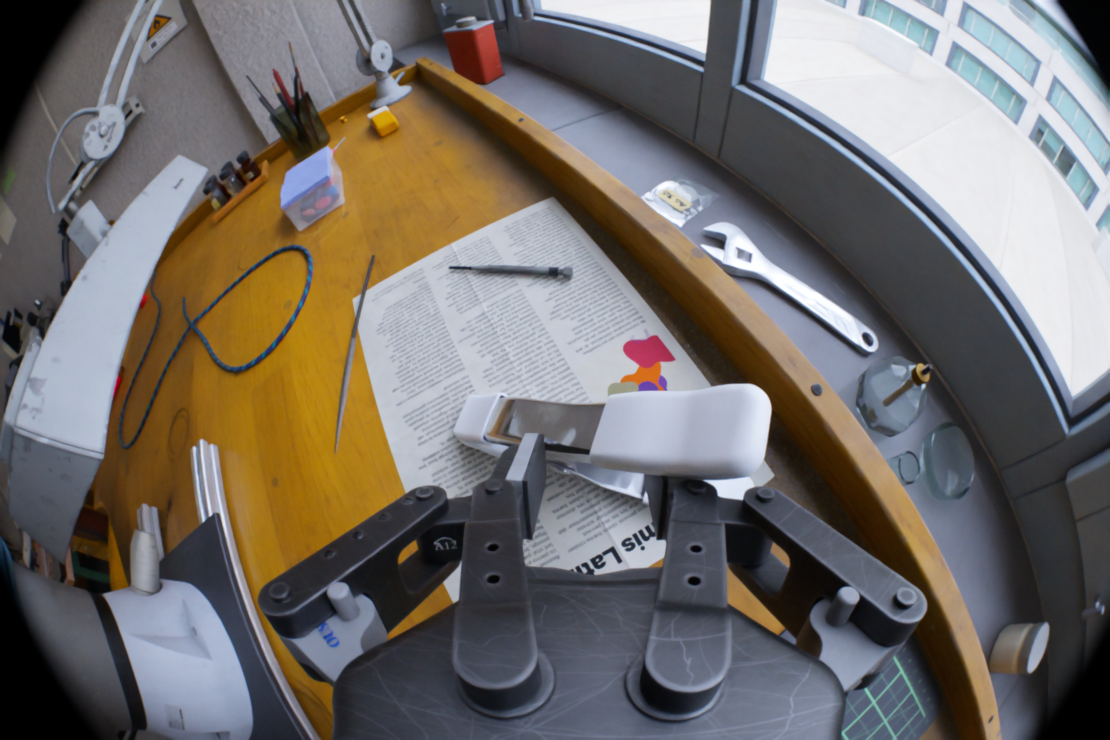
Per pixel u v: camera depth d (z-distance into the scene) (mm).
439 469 194
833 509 161
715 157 421
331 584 56
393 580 72
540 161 291
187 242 384
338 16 683
